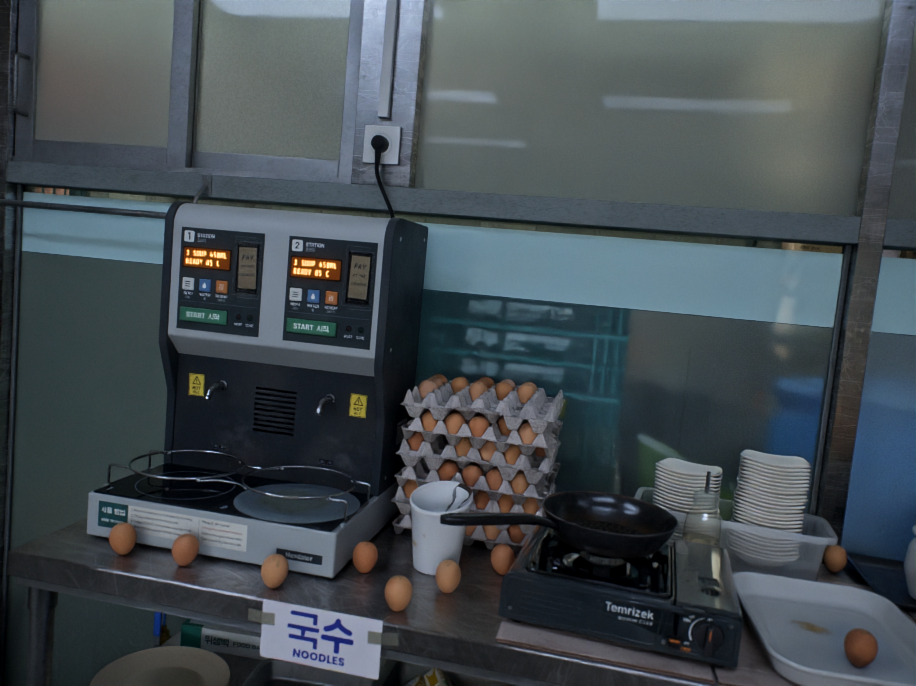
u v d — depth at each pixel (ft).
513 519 3.807
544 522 3.886
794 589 4.476
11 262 6.668
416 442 5.017
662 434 16.430
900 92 4.978
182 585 4.021
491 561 4.512
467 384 5.474
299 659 3.885
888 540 5.719
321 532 4.194
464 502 4.600
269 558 4.024
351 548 4.466
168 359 5.074
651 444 6.289
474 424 4.858
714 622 3.544
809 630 4.063
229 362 5.091
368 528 4.763
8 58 6.429
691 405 16.254
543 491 4.916
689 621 3.575
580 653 3.614
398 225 4.698
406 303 5.068
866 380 6.368
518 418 4.748
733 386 16.039
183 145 6.209
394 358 4.927
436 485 4.683
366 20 5.728
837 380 5.215
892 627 4.149
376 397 4.803
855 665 3.689
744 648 3.824
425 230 5.351
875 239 5.071
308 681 5.297
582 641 3.736
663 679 3.497
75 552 4.305
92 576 4.137
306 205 6.067
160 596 4.053
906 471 5.676
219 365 5.109
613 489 6.165
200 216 4.925
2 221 6.557
